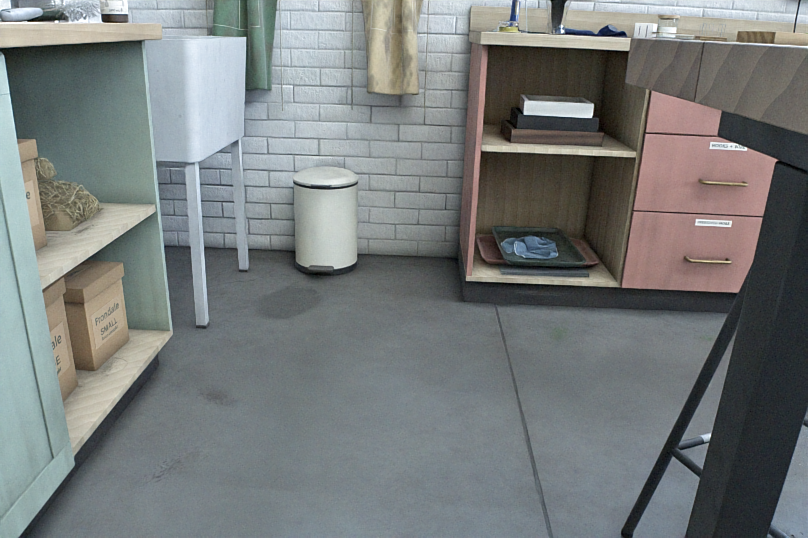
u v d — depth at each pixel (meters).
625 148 2.083
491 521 1.261
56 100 1.526
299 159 2.595
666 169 2.020
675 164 2.013
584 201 2.593
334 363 1.840
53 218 1.385
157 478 1.346
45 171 1.460
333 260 2.465
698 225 2.079
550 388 1.745
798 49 0.333
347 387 1.720
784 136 0.475
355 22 2.403
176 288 2.318
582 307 2.270
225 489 1.323
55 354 1.352
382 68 2.314
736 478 0.535
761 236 0.505
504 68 2.425
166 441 1.468
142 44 1.476
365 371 1.803
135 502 1.274
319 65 2.463
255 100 2.520
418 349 1.937
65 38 1.080
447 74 2.457
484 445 1.496
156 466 1.383
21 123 1.549
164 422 1.538
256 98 2.517
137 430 1.503
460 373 1.809
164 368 1.780
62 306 1.380
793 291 0.474
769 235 0.493
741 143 0.542
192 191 1.883
